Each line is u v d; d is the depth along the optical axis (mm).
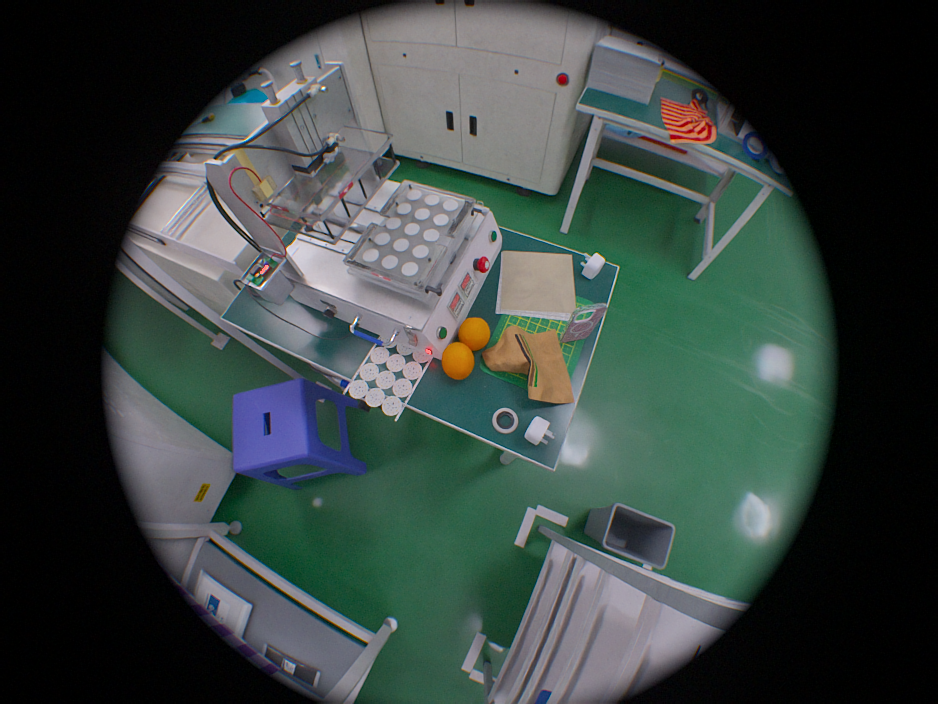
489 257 836
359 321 782
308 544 1297
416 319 678
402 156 2204
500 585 1233
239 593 1037
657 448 1420
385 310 688
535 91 1403
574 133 1630
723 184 1669
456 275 733
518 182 1920
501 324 821
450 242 754
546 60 1253
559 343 798
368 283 715
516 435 719
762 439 1413
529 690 629
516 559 1269
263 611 1017
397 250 668
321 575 1250
